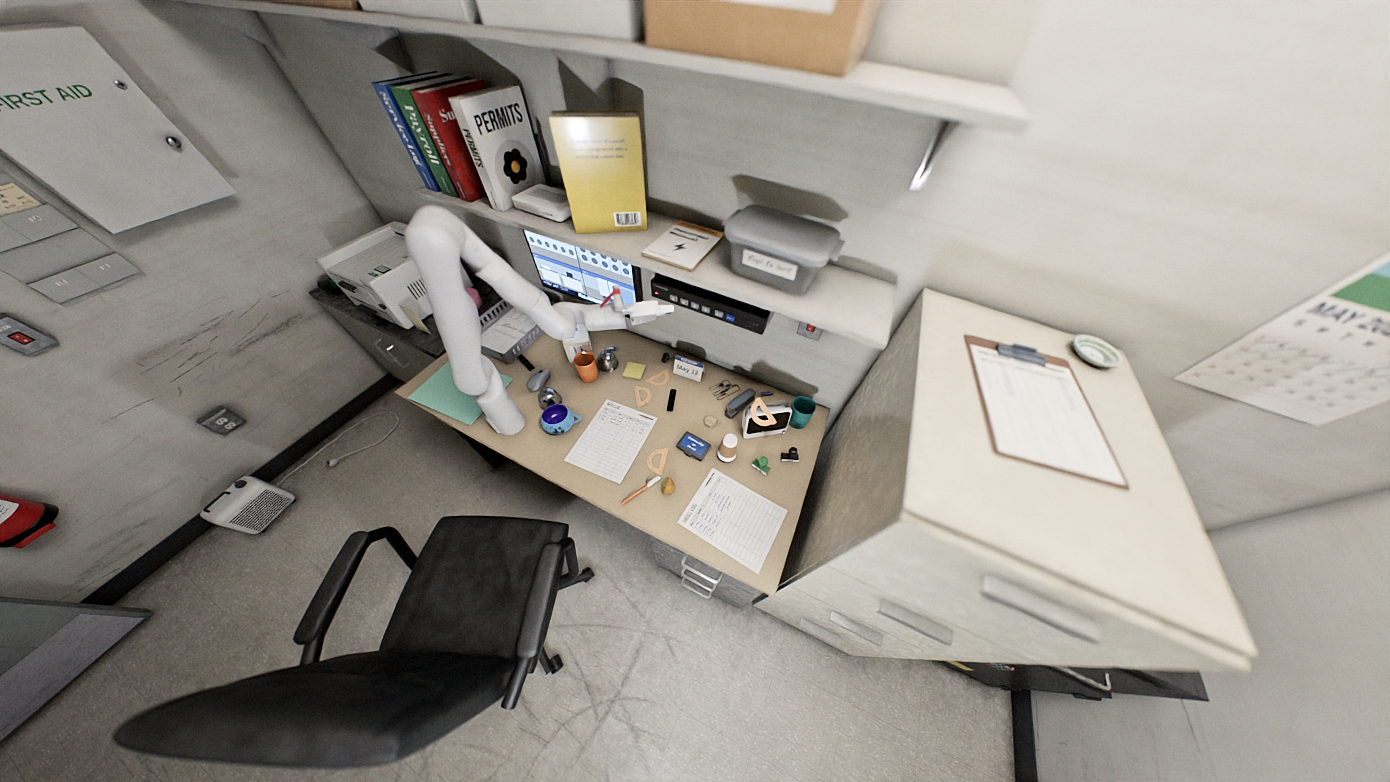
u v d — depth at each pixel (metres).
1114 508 0.512
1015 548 0.467
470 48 0.907
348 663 0.795
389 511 1.688
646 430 1.220
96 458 1.208
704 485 1.109
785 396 1.355
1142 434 0.606
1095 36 0.485
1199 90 0.476
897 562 0.595
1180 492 0.535
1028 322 0.794
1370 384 0.605
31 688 1.111
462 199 1.029
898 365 0.812
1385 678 0.625
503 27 0.608
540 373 1.305
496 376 1.035
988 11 0.513
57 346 1.061
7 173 0.895
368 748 0.530
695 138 0.841
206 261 1.290
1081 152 0.576
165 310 1.241
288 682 0.648
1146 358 0.750
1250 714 0.773
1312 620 0.740
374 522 1.650
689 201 0.970
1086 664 0.571
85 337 1.103
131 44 0.989
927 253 0.803
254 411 1.583
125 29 0.971
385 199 1.614
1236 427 0.763
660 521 1.031
